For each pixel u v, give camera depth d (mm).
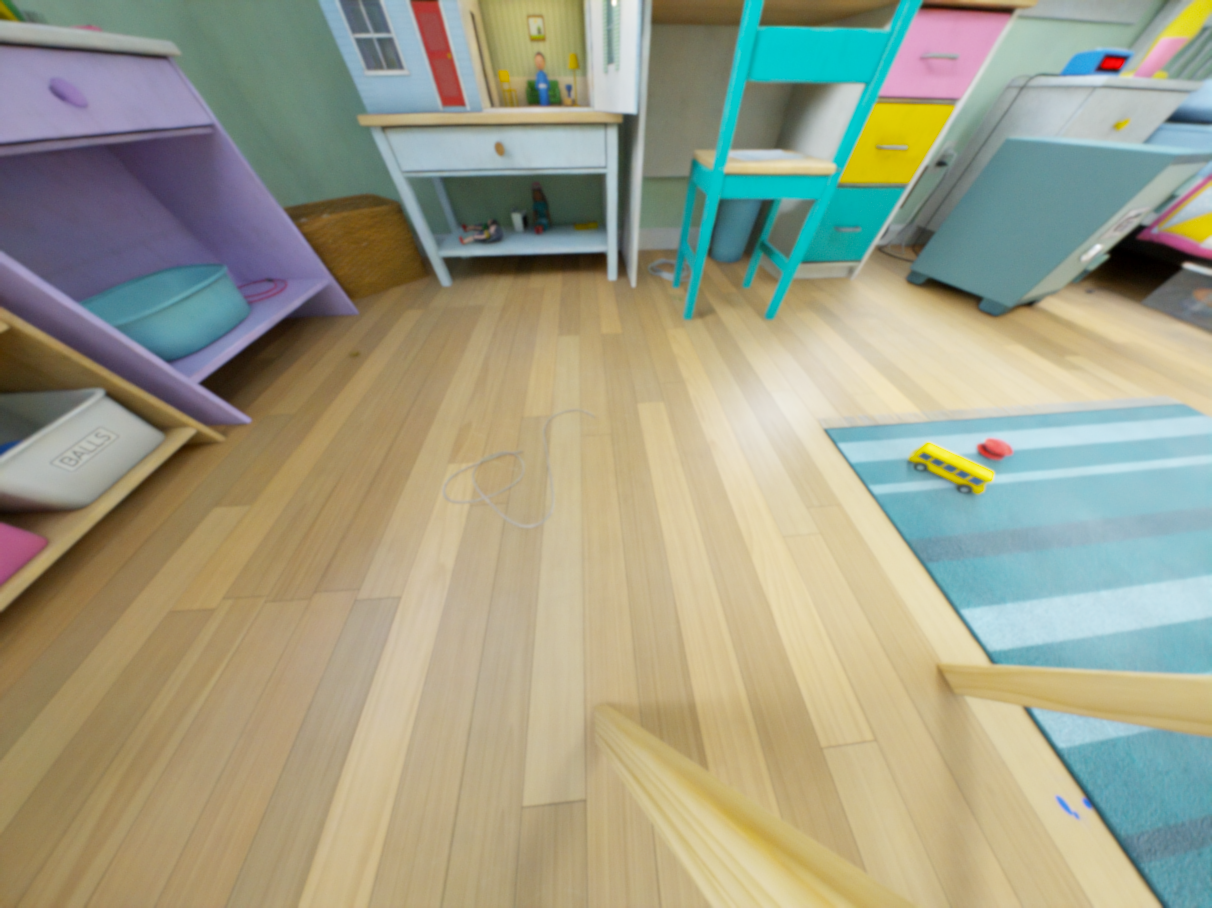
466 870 299
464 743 361
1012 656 410
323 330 1020
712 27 982
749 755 354
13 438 547
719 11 829
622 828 317
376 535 538
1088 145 800
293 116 1088
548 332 1006
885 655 418
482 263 1431
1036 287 976
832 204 1058
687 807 141
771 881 89
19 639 424
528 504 580
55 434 471
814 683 399
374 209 1064
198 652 419
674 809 153
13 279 434
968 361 894
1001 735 361
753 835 100
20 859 293
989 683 339
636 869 299
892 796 330
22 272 432
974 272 1080
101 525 546
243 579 486
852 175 993
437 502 582
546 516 563
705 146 1225
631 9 609
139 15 782
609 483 611
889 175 1000
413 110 886
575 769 347
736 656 419
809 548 521
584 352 926
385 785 338
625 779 235
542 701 388
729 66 1054
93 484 510
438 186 1238
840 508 572
